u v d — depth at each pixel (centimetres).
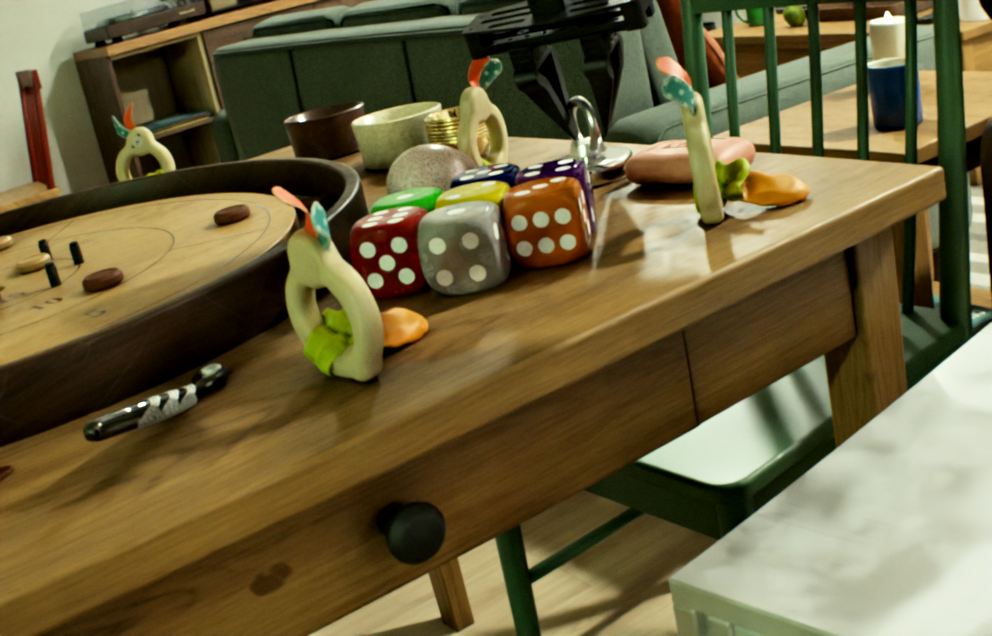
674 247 75.3
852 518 62.6
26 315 84.1
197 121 461.2
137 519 53.0
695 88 147.4
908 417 72.0
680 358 73.1
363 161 122.5
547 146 114.8
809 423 110.1
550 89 94.2
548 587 176.4
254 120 316.6
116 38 441.8
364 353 62.3
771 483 108.0
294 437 58.6
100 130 475.3
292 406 62.7
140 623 55.6
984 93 179.9
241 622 58.7
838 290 81.4
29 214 124.0
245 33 463.1
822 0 130.8
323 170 106.6
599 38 89.5
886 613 53.9
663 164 88.8
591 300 68.9
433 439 59.5
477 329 68.3
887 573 57.0
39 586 49.0
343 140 133.0
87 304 83.1
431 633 170.9
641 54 201.4
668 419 73.4
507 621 169.9
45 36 466.4
